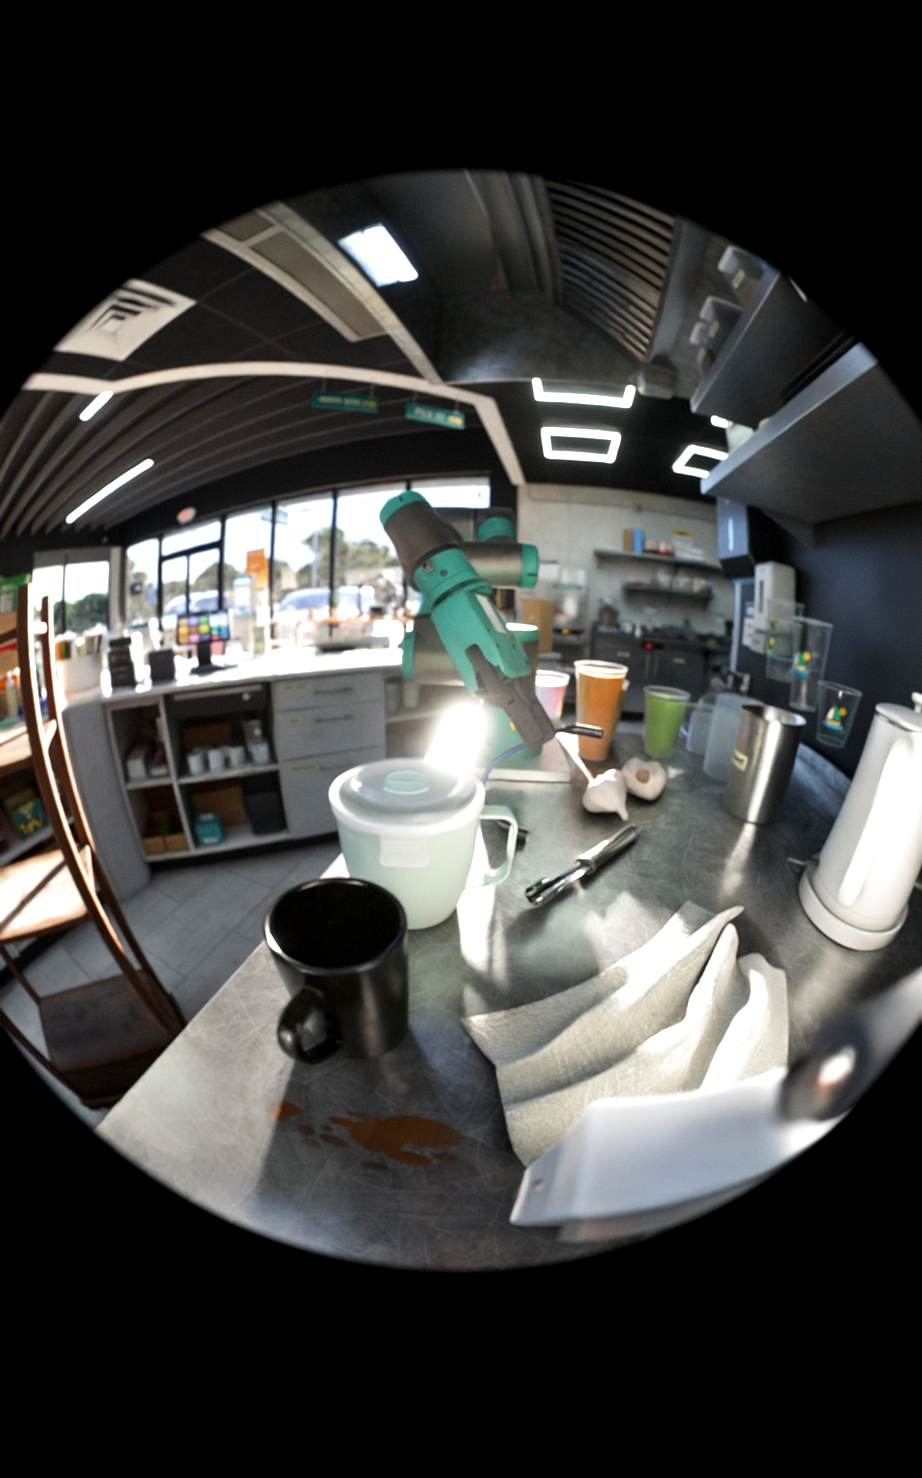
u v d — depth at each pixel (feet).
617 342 3.157
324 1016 0.570
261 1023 0.679
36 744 1.218
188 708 4.557
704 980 0.718
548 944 1.016
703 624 14.034
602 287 2.209
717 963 0.731
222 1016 0.664
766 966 0.750
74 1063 0.999
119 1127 0.201
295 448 14.025
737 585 3.855
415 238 2.003
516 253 2.306
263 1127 0.404
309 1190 0.276
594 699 2.248
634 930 1.040
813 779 1.986
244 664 5.847
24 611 1.041
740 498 2.164
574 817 1.721
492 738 2.185
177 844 4.885
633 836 1.486
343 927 0.792
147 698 4.265
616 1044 0.656
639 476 11.470
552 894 1.156
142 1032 1.797
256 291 2.540
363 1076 0.595
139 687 4.246
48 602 1.622
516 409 7.784
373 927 0.783
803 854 1.065
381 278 2.076
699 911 1.066
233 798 5.790
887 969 0.500
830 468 1.109
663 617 14.390
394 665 5.933
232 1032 0.628
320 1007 0.530
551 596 14.987
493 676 1.282
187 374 4.168
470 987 0.871
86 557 17.080
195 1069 0.486
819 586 2.158
